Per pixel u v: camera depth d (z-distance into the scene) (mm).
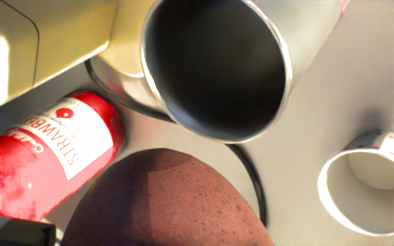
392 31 385
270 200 530
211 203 98
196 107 319
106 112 571
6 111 704
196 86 330
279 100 306
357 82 419
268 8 255
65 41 422
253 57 376
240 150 515
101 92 585
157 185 98
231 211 101
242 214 103
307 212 512
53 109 547
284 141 485
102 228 95
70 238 101
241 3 382
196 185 100
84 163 535
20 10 387
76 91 589
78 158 527
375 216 428
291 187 508
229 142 293
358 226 424
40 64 410
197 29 339
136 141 594
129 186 98
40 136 507
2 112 710
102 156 561
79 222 100
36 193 482
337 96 434
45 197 493
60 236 611
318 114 452
